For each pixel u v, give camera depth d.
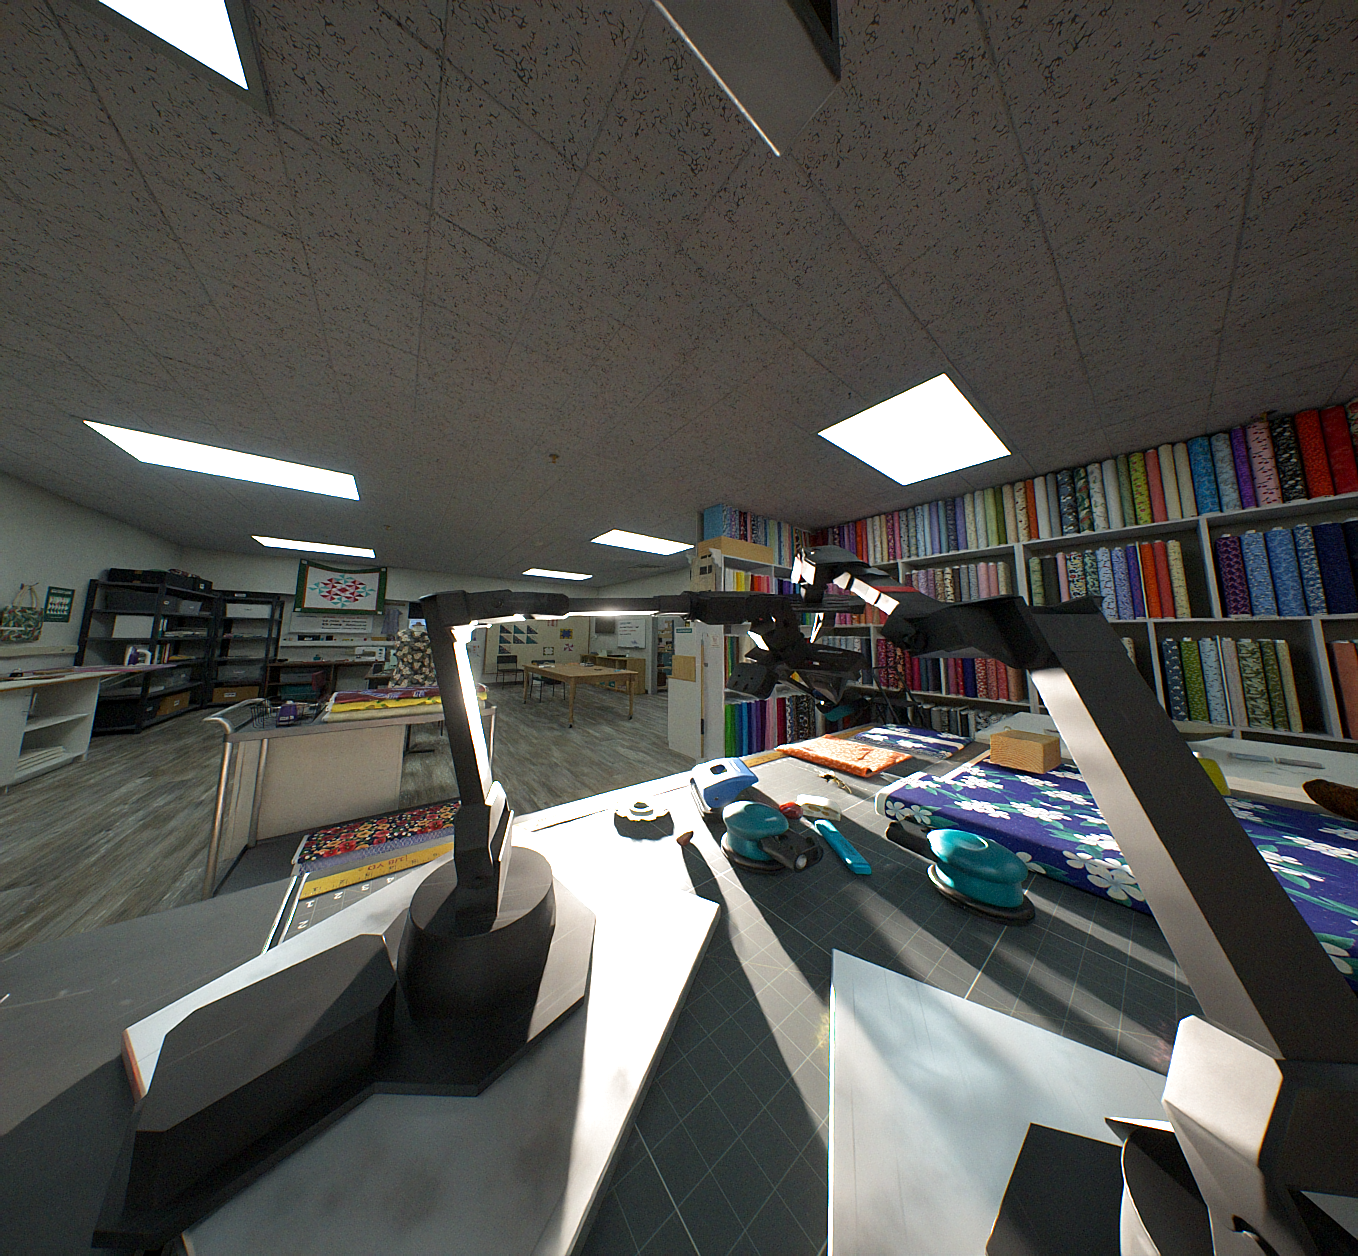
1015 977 0.329
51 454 2.287
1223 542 1.820
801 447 2.092
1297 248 1.009
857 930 0.380
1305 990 0.140
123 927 0.372
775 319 1.255
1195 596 2.031
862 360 1.434
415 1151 0.204
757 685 0.394
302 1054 0.218
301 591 5.329
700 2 0.298
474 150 0.828
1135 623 2.171
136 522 3.700
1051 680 0.210
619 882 0.430
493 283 1.139
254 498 2.997
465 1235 0.176
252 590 5.063
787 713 3.222
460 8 0.640
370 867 0.472
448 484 2.668
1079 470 2.236
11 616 2.663
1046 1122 0.220
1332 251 1.016
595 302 1.200
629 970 0.317
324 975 0.266
